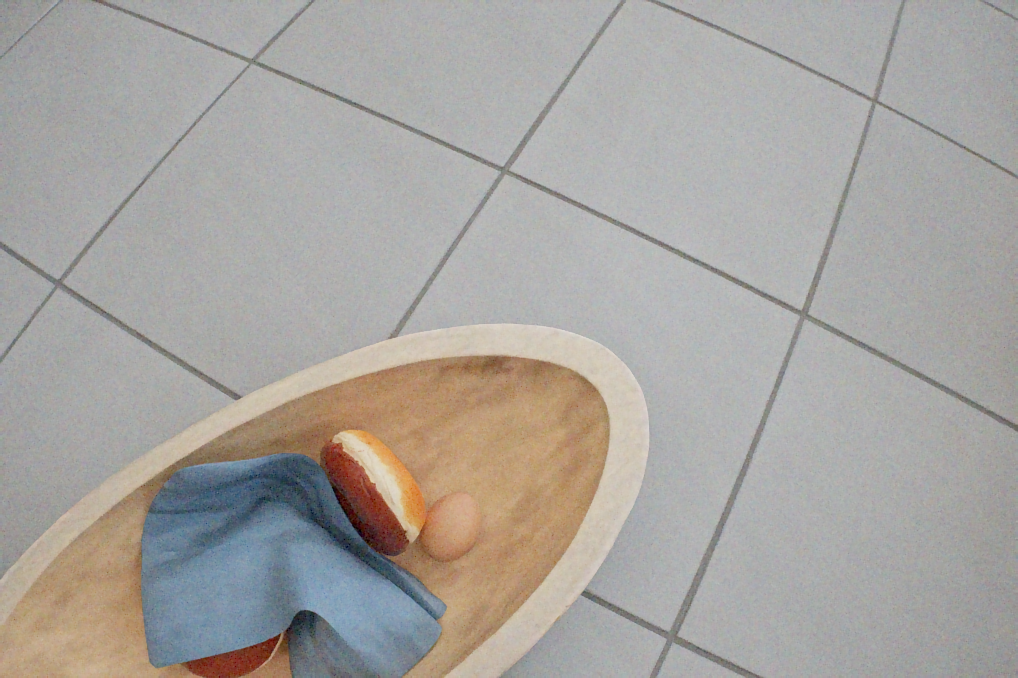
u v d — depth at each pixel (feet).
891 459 2.149
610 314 2.309
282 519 1.783
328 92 2.647
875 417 2.205
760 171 2.579
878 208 2.542
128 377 2.148
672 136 2.624
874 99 2.783
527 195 2.481
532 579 1.703
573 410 1.871
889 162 2.638
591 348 1.870
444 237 2.398
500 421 1.947
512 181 2.502
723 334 2.299
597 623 1.923
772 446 2.153
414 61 2.720
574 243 2.411
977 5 3.117
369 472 1.677
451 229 2.412
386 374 1.840
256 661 1.651
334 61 2.708
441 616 1.803
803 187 2.561
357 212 2.425
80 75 2.658
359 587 1.663
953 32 3.007
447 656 1.673
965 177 2.637
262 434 1.828
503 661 1.579
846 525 2.058
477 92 2.665
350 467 1.673
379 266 2.344
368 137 2.558
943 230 2.520
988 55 2.963
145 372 2.157
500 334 1.873
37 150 2.497
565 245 2.406
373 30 2.785
